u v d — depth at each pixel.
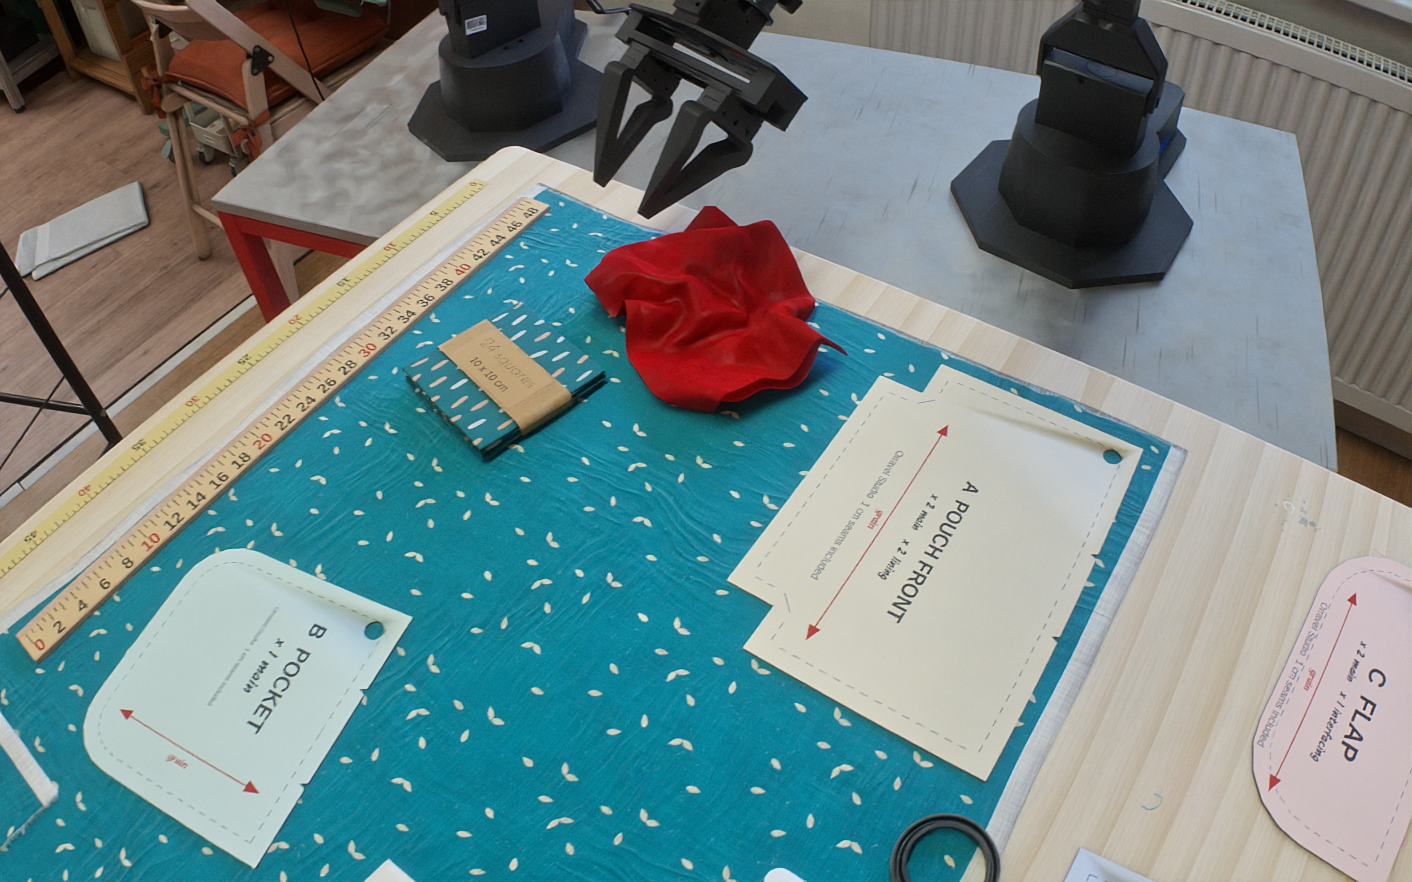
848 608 0.499
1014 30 1.526
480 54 0.934
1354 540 0.478
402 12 2.733
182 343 2.121
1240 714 0.421
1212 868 0.369
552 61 0.946
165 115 2.117
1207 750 0.412
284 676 0.501
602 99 0.625
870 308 0.663
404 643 0.513
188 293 2.252
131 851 0.431
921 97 0.955
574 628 0.510
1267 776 0.393
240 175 0.984
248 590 0.544
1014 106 0.930
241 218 0.959
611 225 0.757
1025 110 0.777
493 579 0.538
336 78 1.972
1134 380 0.660
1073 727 0.435
